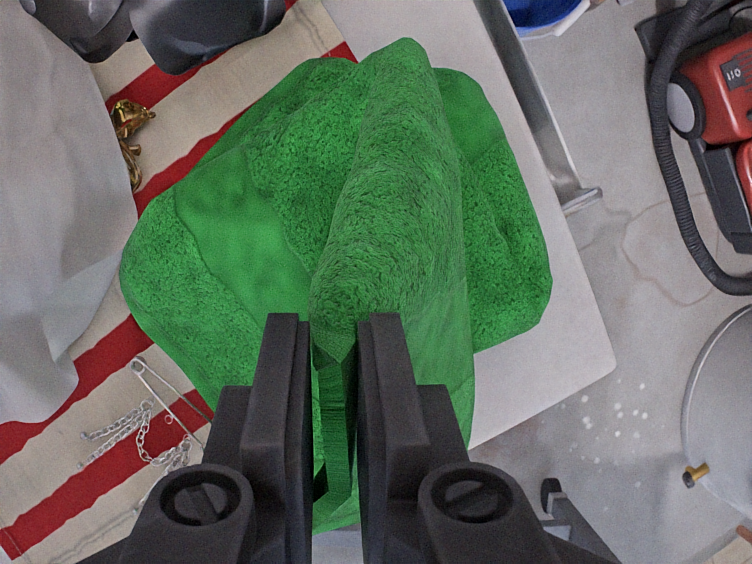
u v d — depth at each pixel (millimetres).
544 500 1204
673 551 1274
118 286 251
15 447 251
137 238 223
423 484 67
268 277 221
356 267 116
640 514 1259
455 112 236
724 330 1211
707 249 1202
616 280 1219
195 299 230
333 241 130
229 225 217
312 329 108
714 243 1232
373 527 75
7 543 253
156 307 233
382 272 118
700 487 1268
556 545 65
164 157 249
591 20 1182
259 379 82
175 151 249
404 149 154
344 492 103
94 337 251
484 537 59
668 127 1163
